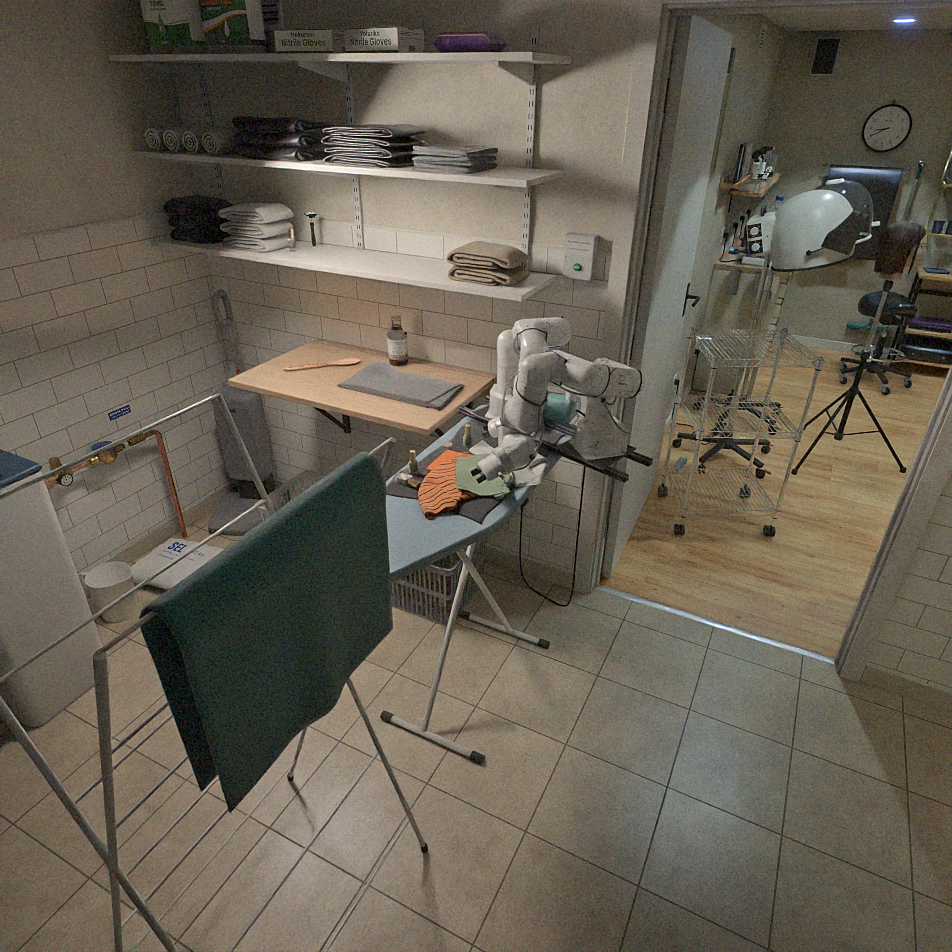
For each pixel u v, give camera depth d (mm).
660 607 2733
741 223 5088
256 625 933
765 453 3883
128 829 1900
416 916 1711
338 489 1063
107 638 2547
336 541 1062
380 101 2246
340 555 1086
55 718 2226
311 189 2528
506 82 2035
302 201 2572
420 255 2440
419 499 1778
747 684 2390
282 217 2465
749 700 2328
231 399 2935
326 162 2148
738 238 5002
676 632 2613
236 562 893
